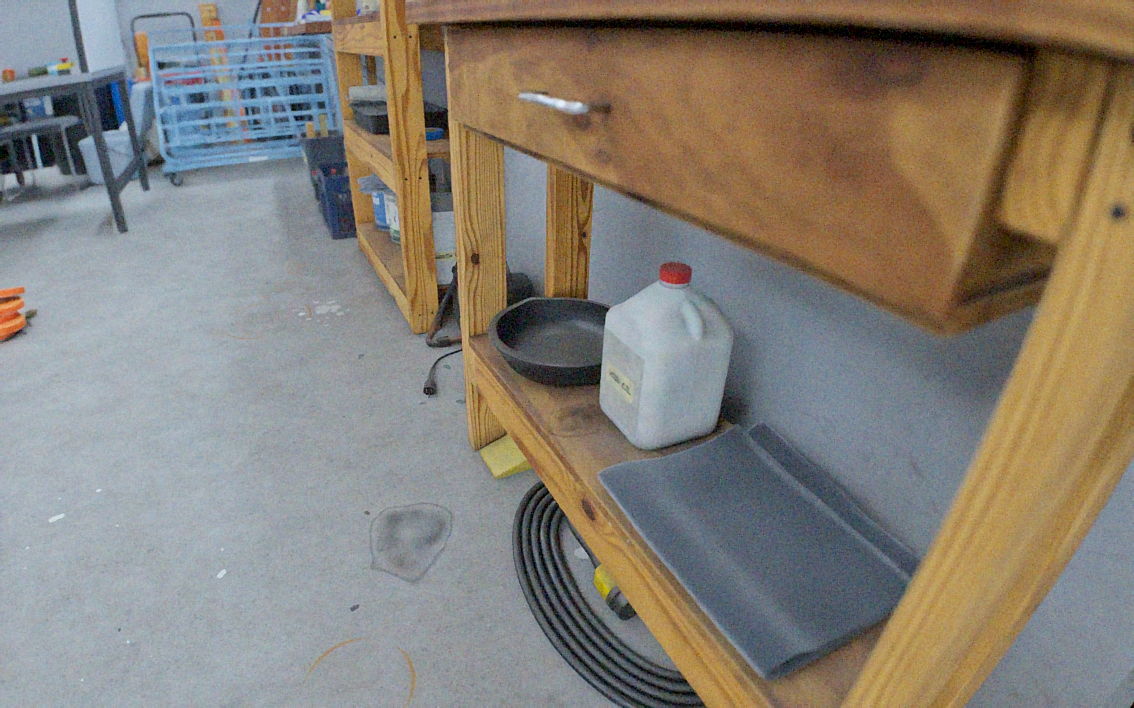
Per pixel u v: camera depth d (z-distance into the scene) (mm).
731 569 640
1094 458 396
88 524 1073
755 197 395
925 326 322
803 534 698
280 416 1418
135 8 4535
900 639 374
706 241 975
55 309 1939
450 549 1067
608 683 834
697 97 423
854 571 643
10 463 1212
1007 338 574
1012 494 291
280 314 1919
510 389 999
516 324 1147
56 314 1903
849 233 335
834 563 656
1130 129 208
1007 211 268
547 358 1085
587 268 1224
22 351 1669
